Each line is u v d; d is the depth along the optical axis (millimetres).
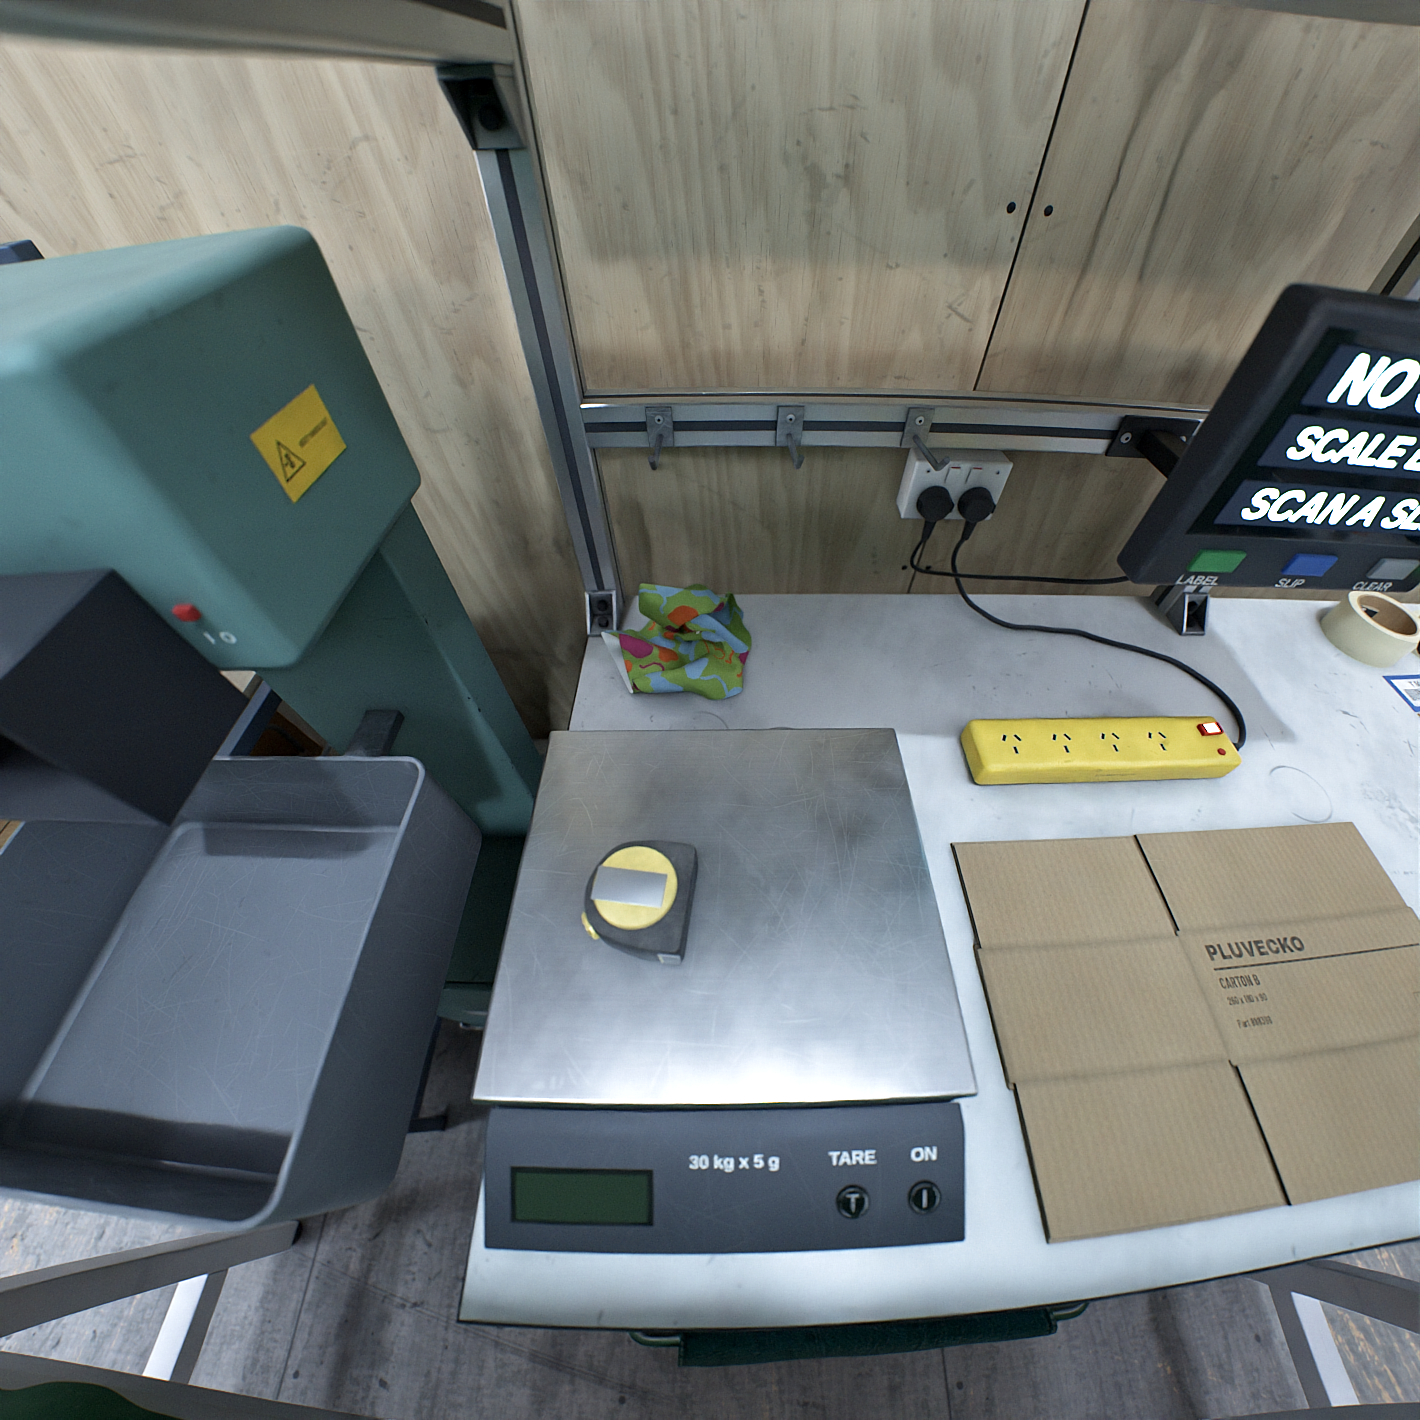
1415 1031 344
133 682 242
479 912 762
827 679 586
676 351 523
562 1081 290
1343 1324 772
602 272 467
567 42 346
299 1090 345
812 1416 760
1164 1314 811
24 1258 844
